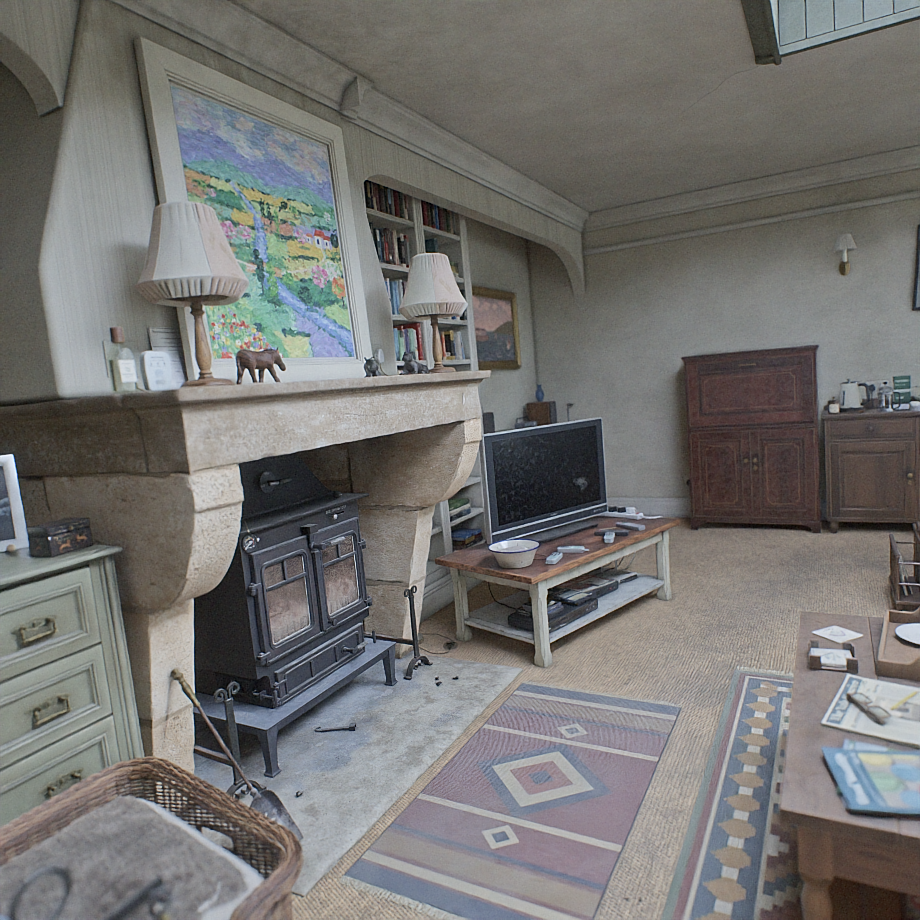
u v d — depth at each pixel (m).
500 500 3.487
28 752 1.633
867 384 4.787
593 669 3.014
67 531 1.789
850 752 1.443
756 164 4.744
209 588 1.928
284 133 2.618
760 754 2.247
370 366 2.647
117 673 1.844
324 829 2.034
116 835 1.512
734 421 5.116
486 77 3.018
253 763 2.442
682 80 3.229
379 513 3.231
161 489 1.746
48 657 1.678
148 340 2.101
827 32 2.877
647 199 5.473
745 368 5.024
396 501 3.169
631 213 5.654
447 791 2.196
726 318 5.459
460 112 3.384
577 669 3.028
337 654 2.732
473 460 3.099
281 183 2.587
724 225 5.354
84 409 1.785
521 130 3.704
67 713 1.718
